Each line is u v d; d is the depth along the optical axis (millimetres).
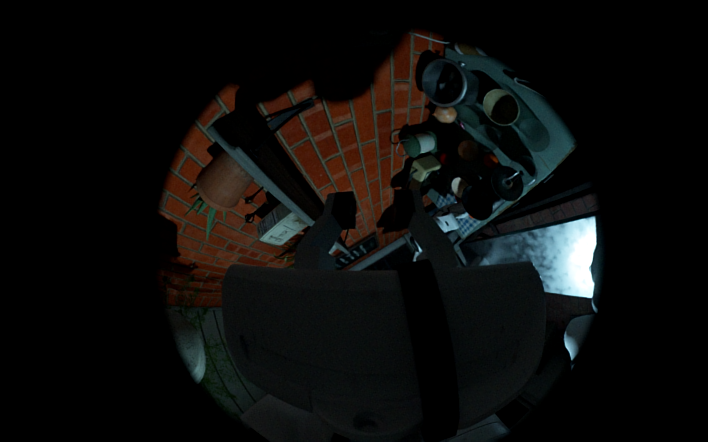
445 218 429
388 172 568
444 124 327
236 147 76
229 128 51
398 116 306
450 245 54
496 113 138
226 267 377
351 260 1408
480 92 116
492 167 271
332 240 73
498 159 250
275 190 186
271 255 573
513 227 890
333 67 95
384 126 330
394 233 1499
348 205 64
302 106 158
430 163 478
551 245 263
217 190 105
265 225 320
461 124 265
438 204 709
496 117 144
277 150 225
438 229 57
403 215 65
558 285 242
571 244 155
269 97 92
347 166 425
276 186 181
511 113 106
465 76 78
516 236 459
